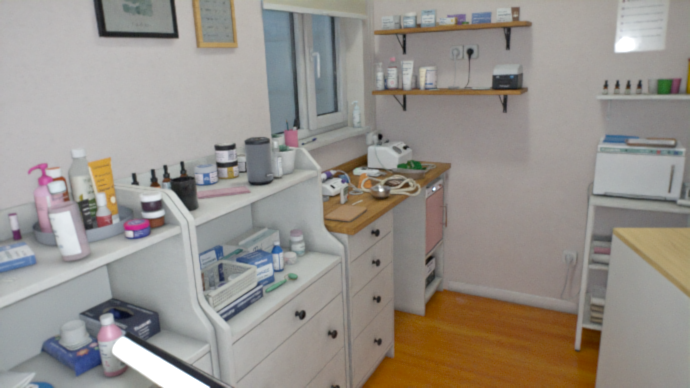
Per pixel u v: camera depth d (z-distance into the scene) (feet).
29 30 4.253
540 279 9.738
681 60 7.812
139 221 4.140
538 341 8.709
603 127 8.561
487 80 9.283
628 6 7.964
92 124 4.846
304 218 6.595
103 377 4.126
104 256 3.722
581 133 8.748
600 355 6.368
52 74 4.460
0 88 4.096
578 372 7.833
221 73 6.344
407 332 9.153
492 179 9.699
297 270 6.072
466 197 10.041
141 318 4.651
